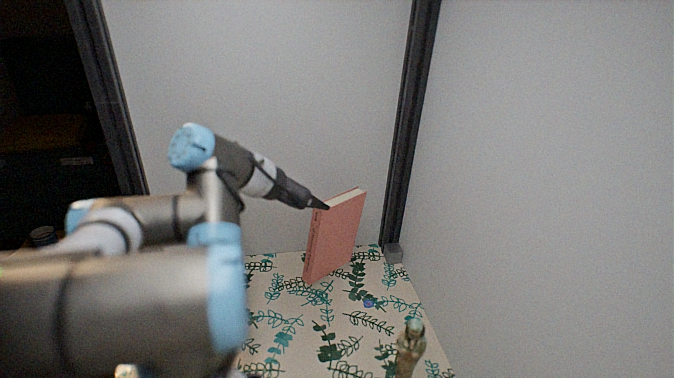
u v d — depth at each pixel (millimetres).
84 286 230
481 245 594
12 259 253
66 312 222
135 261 248
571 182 412
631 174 345
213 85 712
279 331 767
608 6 357
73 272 238
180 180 803
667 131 312
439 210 730
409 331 581
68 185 1960
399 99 791
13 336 214
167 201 440
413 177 846
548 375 465
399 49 743
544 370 471
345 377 692
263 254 953
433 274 774
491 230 565
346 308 825
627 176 348
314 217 716
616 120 356
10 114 2638
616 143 357
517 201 502
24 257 256
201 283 241
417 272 857
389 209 902
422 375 703
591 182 387
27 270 238
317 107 774
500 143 531
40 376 225
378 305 836
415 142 817
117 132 694
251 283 871
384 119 818
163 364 247
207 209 442
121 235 379
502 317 551
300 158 829
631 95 340
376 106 798
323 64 730
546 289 460
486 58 551
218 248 265
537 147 460
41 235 1515
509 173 515
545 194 452
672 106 307
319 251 757
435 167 735
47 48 2281
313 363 712
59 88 2394
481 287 601
